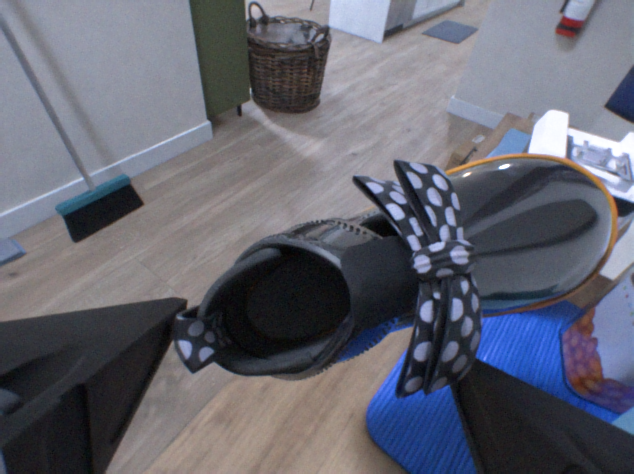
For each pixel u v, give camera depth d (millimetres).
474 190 111
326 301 139
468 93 2292
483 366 98
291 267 141
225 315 121
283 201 1605
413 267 78
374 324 80
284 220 1518
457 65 3105
